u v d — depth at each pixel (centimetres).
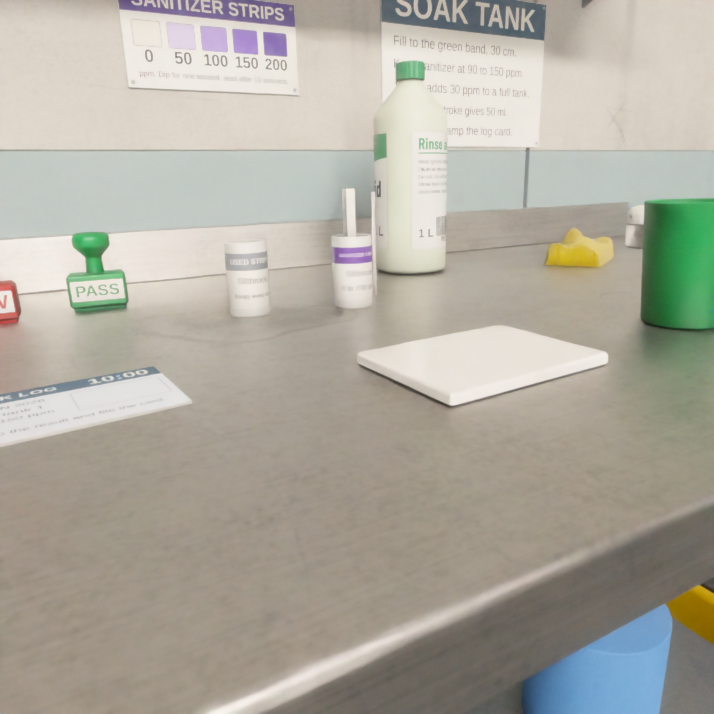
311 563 17.1
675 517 19.4
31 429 26.7
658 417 26.6
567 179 101.6
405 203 66.3
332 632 14.4
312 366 35.5
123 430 26.9
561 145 99.1
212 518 19.5
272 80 73.6
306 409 28.8
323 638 14.2
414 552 17.4
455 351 34.9
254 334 43.5
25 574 16.9
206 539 18.4
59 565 17.3
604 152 104.2
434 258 68.8
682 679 94.4
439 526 18.7
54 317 51.4
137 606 15.5
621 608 18.9
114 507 20.4
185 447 24.9
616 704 76.7
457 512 19.5
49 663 13.7
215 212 74.3
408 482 21.5
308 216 80.4
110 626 14.8
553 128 97.4
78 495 21.3
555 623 17.3
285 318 48.5
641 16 100.8
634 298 52.4
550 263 73.4
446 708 15.8
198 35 68.3
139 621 15.0
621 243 95.1
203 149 71.9
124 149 67.8
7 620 15.1
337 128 79.4
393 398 29.9
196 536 18.6
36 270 63.4
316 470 22.6
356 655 14.0
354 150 81.6
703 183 119.6
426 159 65.1
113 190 68.2
